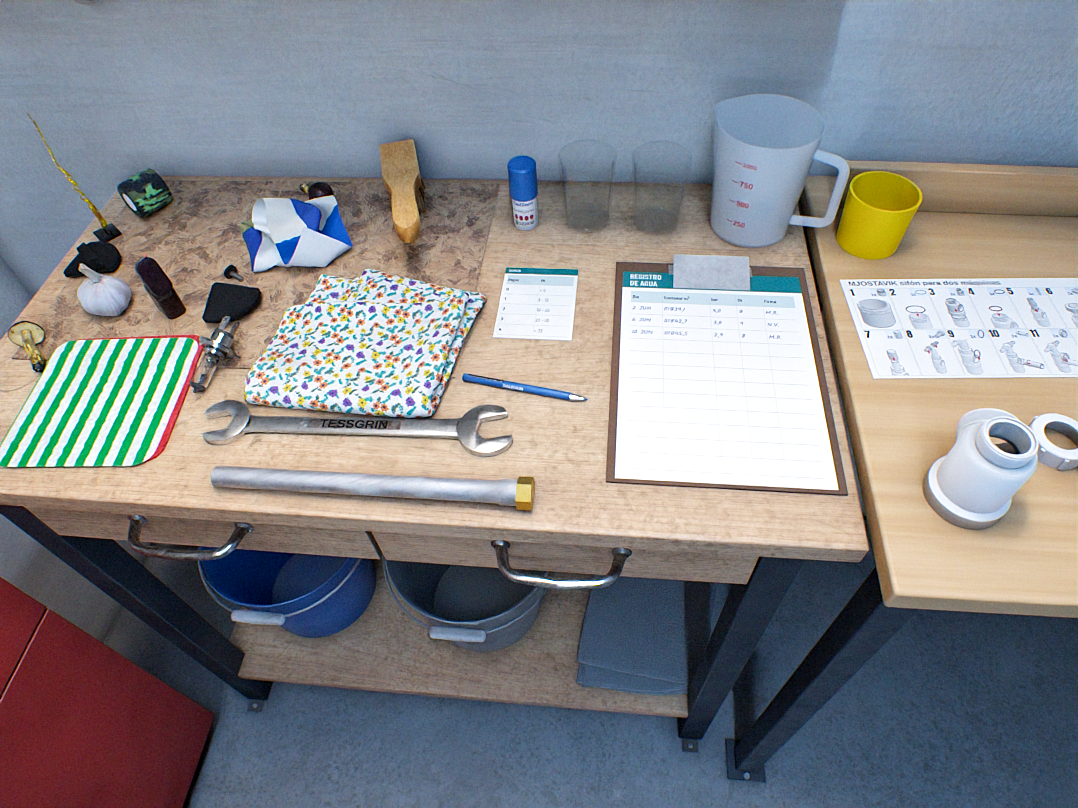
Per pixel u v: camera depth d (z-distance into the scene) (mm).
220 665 1231
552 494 666
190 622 1129
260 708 1400
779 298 811
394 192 863
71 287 879
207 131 967
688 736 1318
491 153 956
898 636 1439
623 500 659
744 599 798
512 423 720
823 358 757
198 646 1156
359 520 662
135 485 691
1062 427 657
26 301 1257
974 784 1264
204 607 1541
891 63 809
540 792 1290
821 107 860
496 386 749
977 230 848
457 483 650
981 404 686
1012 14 753
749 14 783
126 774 1067
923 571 582
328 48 858
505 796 1288
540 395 741
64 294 871
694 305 810
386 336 777
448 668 1281
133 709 1080
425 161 975
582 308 819
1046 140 863
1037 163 889
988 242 834
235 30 850
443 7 808
